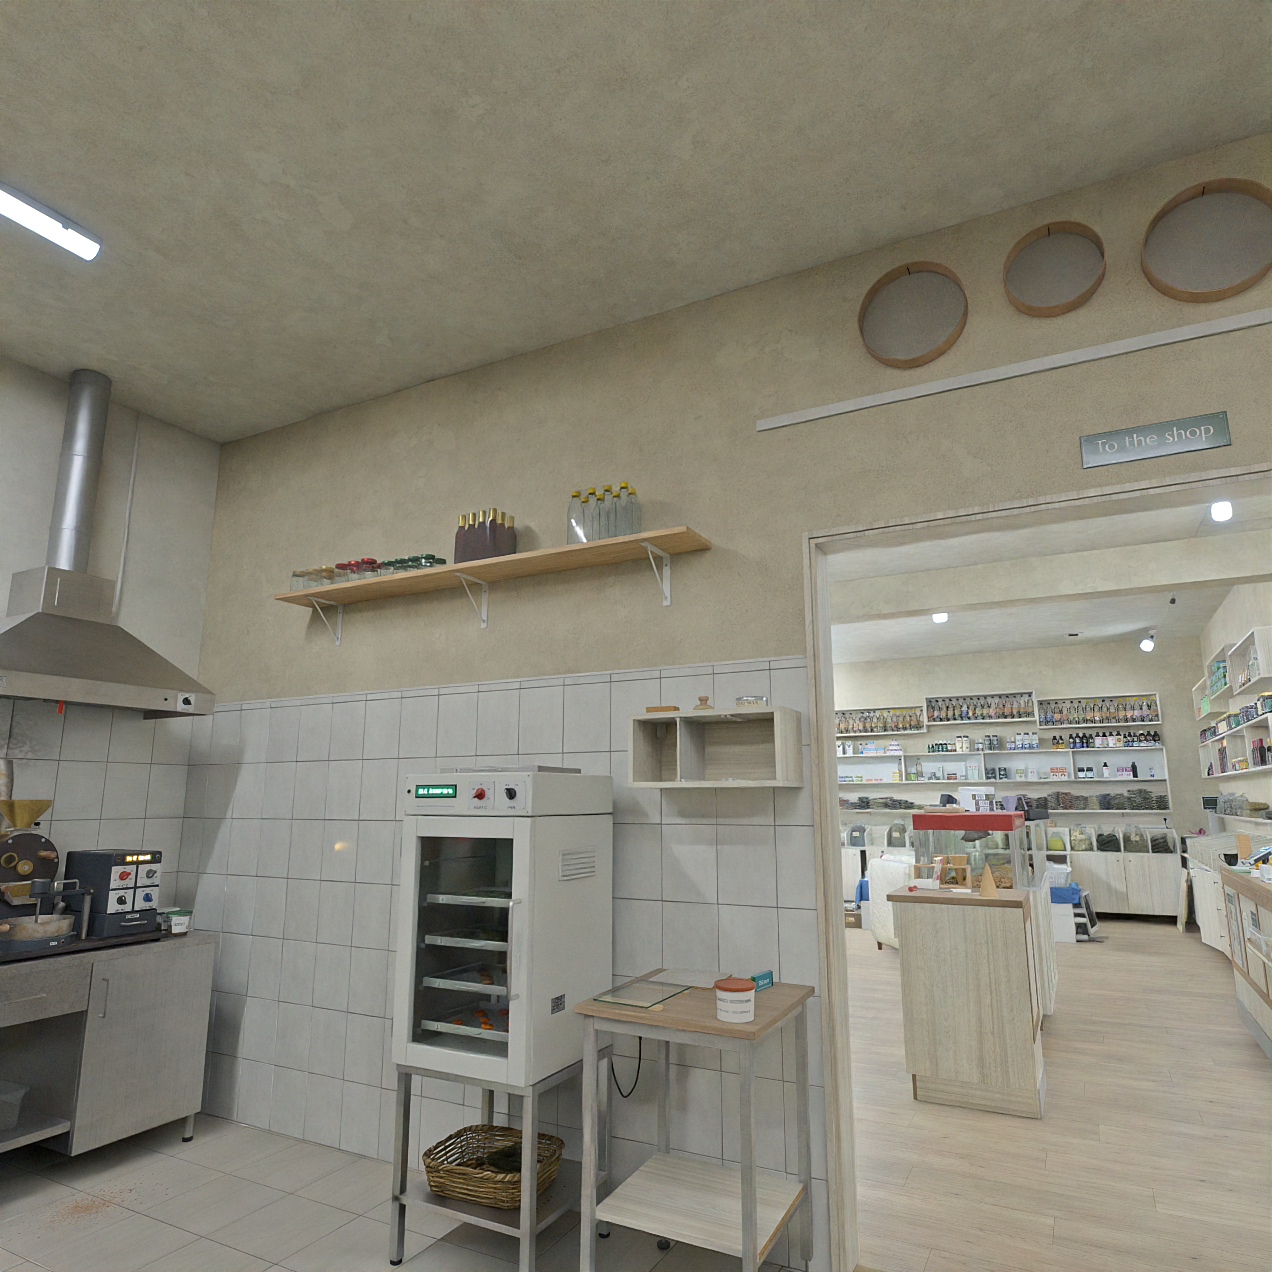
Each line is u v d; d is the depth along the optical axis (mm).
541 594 3254
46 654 3153
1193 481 2277
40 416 3620
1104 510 2451
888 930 7239
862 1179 2988
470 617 3402
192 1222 2688
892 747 10832
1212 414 2285
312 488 3997
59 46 2069
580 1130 2799
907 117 2297
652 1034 2167
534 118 2298
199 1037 3387
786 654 2746
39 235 2764
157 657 3585
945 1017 3776
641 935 2816
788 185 2552
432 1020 2610
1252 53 2096
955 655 10839
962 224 2715
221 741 3994
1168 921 9222
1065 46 2078
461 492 3542
